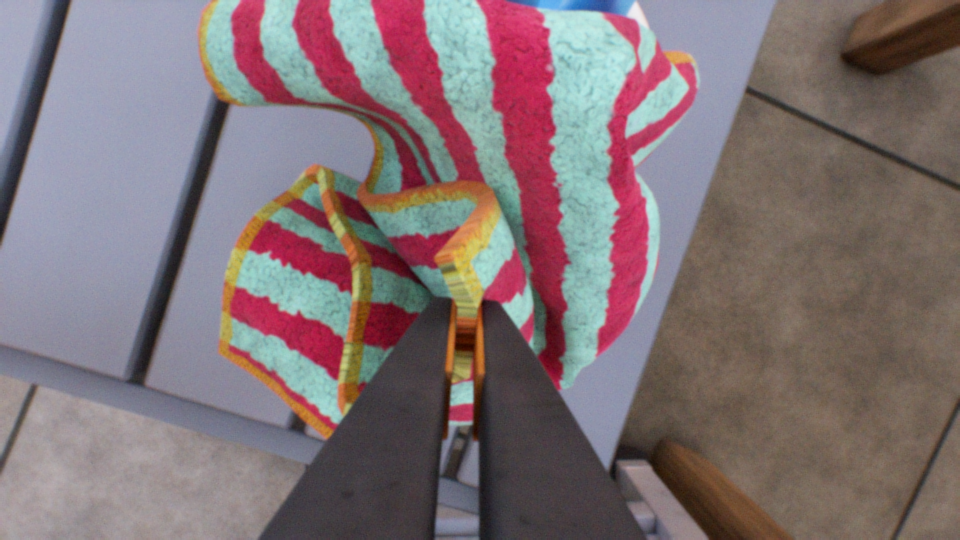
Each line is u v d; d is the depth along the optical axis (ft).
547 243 0.521
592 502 0.223
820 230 2.639
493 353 0.337
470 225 0.383
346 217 0.655
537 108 0.390
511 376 0.313
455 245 0.361
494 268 0.395
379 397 0.283
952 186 2.654
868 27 2.450
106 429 2.547
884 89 2.607
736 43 1.119
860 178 2.631
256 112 1.085
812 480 2.722
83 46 1.062
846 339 2.681
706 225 2.612
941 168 2.645
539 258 0.549
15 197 1.080
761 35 1.120
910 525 2.761
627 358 1.153
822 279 2.656
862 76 2.598
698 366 2.657
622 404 1.159
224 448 2.578
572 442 0.259
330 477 0.226
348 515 0.207
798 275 2.649
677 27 1.112
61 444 2.542
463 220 0.565
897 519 2.755
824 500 2.732
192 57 1.072
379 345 0.592
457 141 0.485
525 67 0.375
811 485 2.723
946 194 2.655
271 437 1.209
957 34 2.126
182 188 1.089
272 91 0.507
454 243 0.365
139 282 1.097
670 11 1.109
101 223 1.086
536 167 0.437
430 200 0.579
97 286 1.093
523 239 0.543
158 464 2.569
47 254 1.085
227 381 1.118
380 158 0.732
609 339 0.617
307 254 0.625
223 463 2.582
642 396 2.654
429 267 0.630
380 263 0.623
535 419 0.274
